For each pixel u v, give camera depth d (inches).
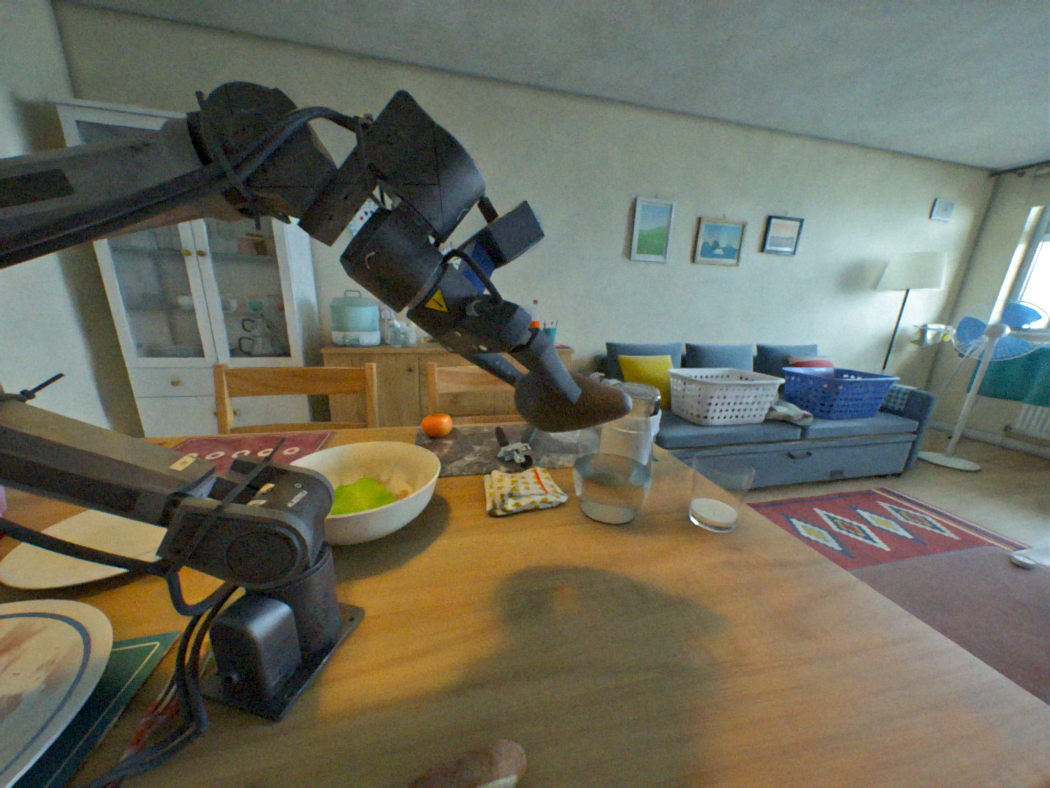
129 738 9.73
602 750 9.84
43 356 58.79
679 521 20.59
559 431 13.40
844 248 112.28
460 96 78.54
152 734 9.84
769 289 110.05
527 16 61.43
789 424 82.05
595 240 93.80
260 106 7.66
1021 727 10.75
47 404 59.18
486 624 13.57
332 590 12.41
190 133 7.84
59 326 61.38
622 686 11.52
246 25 65.76
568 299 96.42
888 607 15.02
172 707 10.34
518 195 86.62
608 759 9.65
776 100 83.18
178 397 70.12
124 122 57.95
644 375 87.14
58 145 62.05
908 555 62.85
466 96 78.80
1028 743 10.35
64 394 61.89
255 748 9.62
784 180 101.43
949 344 131.20
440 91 77.47
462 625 13.49
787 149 99.14
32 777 8.76
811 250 109.71
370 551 17.26
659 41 66.11
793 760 9.77
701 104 85.86
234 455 26.60
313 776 9.10
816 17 59.53
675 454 73.13
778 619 14.24
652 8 58.89
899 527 71.13
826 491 85.05
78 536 17.01
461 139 80.77
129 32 64.55
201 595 14.41
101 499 9.21
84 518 17.98
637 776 9.32
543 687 11.40
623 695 11.25
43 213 7.56
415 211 9.48
